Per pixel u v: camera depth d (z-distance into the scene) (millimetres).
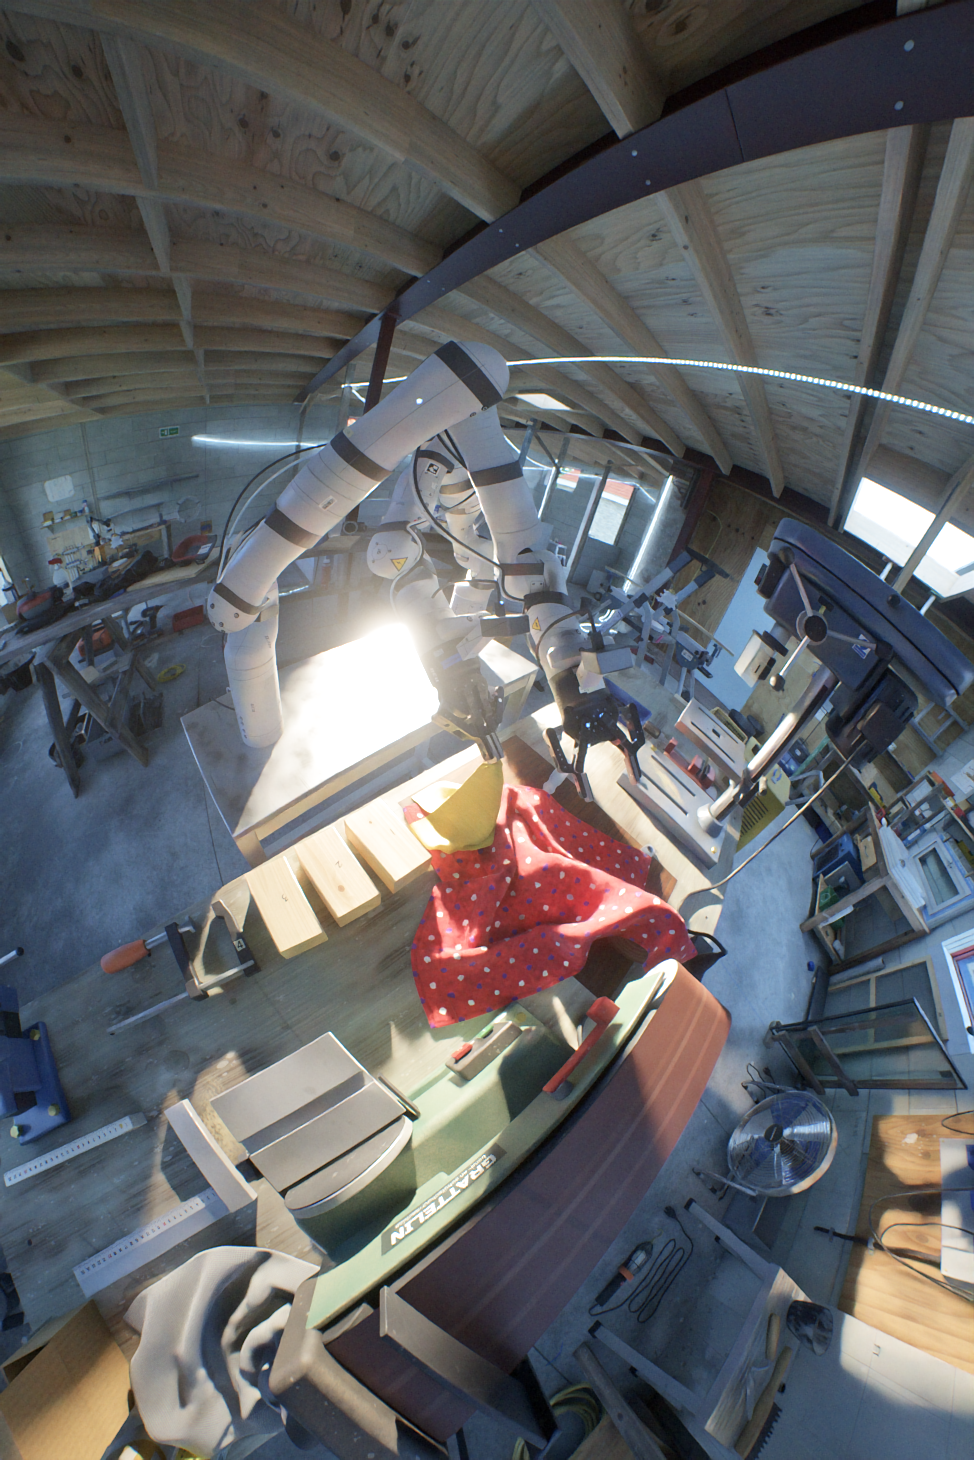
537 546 4410
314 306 707
